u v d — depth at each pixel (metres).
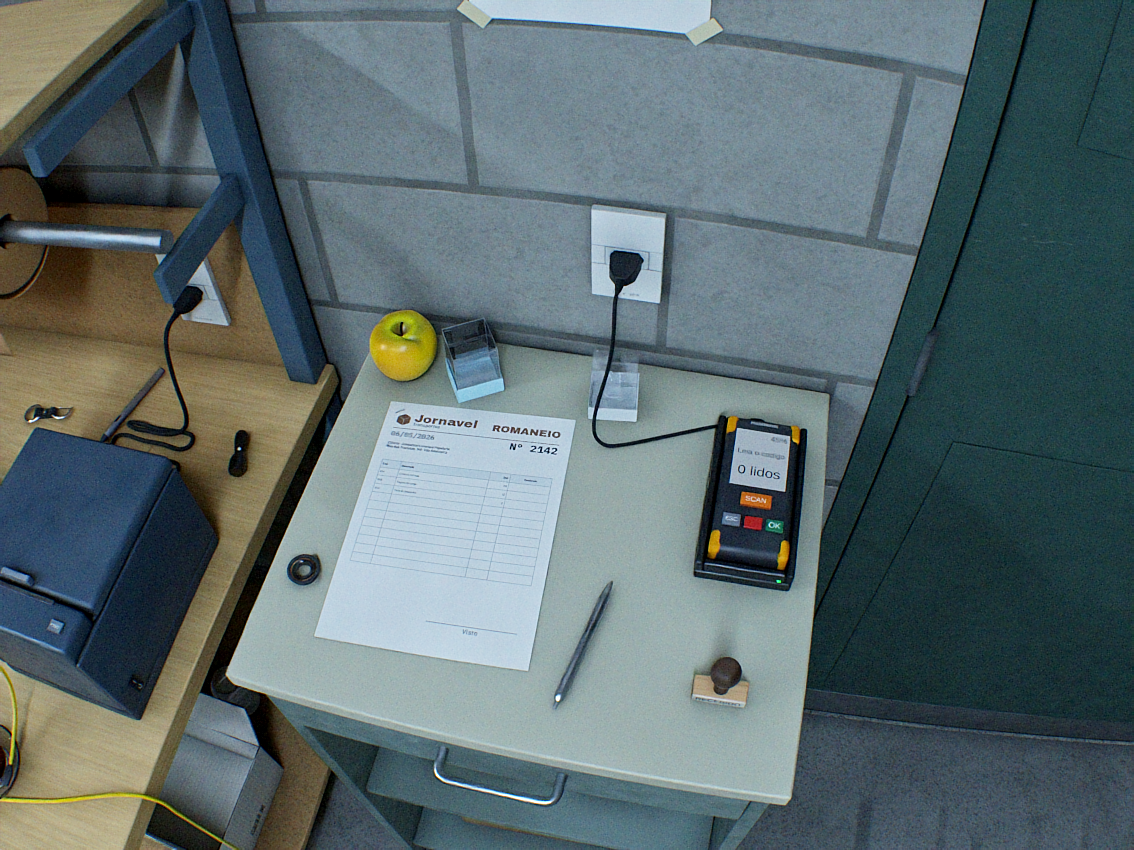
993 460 1.042
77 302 1.157
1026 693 1.516
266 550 1.711
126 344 1.209
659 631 0.835
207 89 0.797
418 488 0.943
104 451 0.871
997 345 0.902
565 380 1.031
